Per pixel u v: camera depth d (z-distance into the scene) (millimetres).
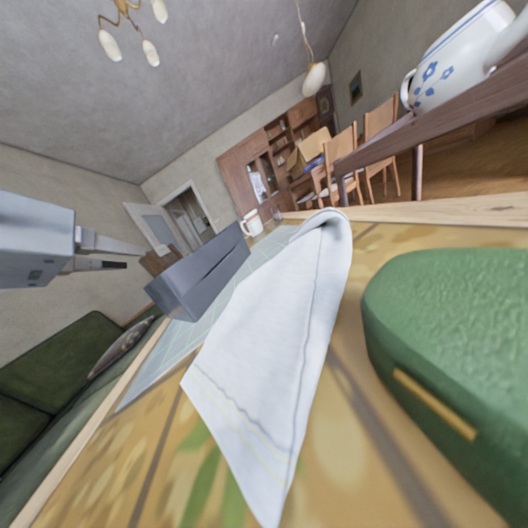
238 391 92
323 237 183
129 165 2263
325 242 175
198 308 240
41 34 878
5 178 1107
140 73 1370
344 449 57
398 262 62
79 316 1225
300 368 78
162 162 2710
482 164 1111
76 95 1216
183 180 3009
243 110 2871
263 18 1616
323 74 1370
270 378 85
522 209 89
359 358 78
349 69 2687
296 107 2787
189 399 122
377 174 2540
